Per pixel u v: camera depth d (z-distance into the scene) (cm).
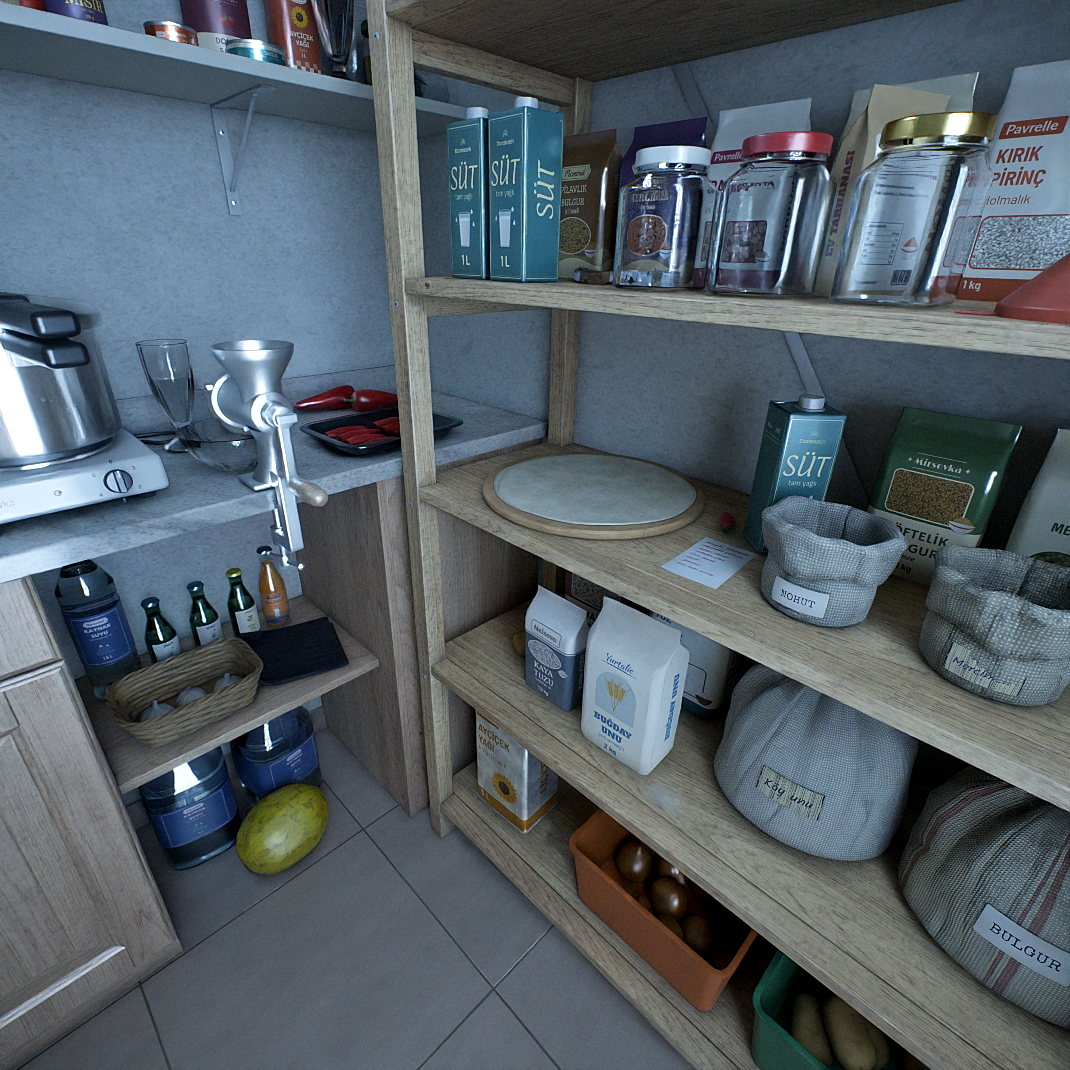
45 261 93.9
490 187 75.1
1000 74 62.8
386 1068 96.6
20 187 89.3
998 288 58.2
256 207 112.5
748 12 67.0
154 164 99.7
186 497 83.4
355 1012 103.6
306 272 122.9
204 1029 100.9
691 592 68.3
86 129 92.4
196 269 108.9
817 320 46.4
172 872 126.1
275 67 85.8
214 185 106.7
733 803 83.1
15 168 88.3
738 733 81.6
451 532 118.4
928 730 49.6
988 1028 61.1
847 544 56.9
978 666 51.4
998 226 56.8
